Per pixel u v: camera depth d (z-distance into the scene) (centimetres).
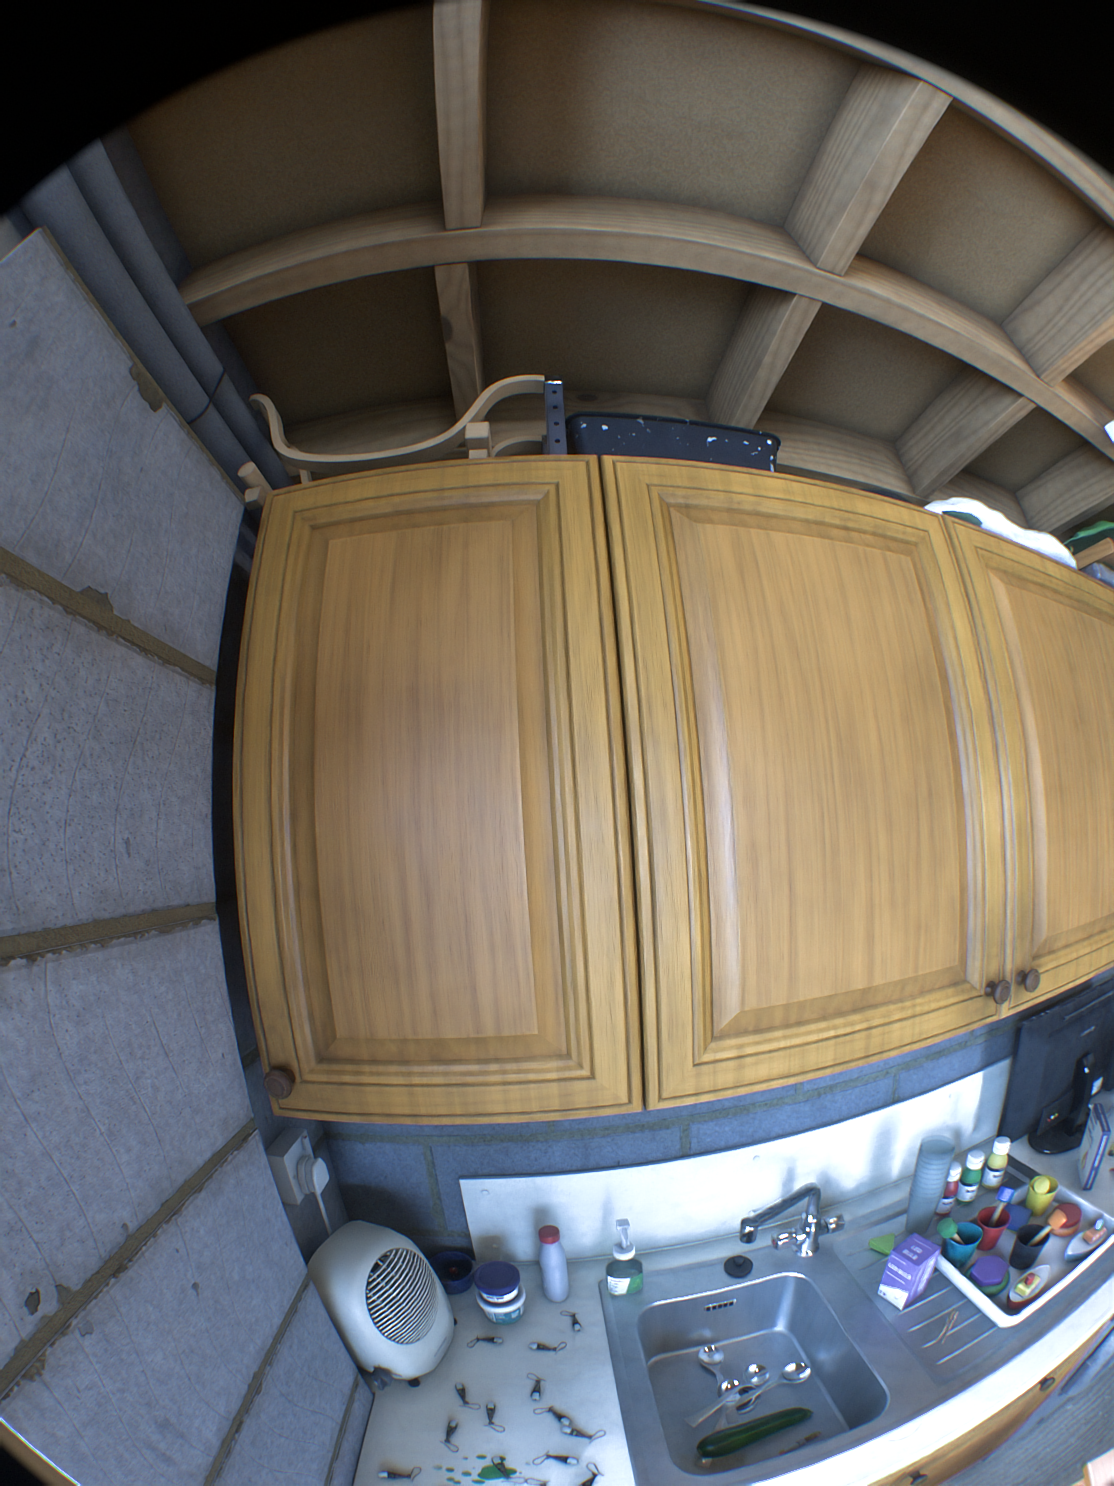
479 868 46.1
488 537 47.0
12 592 15.2
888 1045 48.9
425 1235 74.2
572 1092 45.9
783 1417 38.2
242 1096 39.3
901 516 51.4
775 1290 63.3
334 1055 45.1
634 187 27.2
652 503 48.5
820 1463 23.0
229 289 25.3
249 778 44.1
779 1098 80.4
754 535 49.5
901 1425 24.4
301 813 45.5
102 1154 19.5
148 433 23.4
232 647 58.5
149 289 16.7
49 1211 12.7
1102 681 55.1
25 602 16.5
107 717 26.4
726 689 48.6
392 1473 24.5
